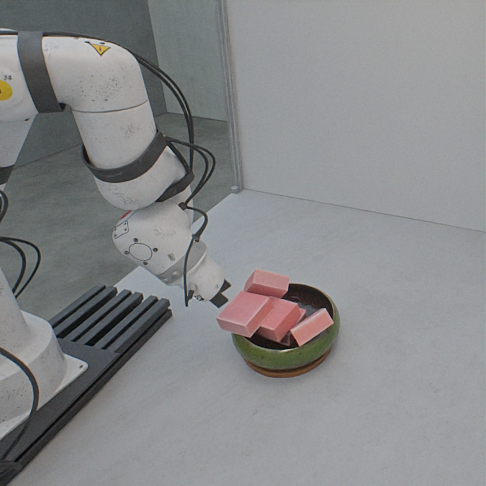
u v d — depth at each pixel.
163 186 0.540
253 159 1.185
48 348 0.550
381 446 0.587
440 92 0.985
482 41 0.914
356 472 0.554
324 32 0.979
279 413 0.619
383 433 0.604
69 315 0.709
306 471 0.550
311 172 1.163
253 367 0.677
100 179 0.493
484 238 1.100
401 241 1.055
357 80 1.015
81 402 0.597
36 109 0.428
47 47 0.417
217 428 0.591
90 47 0.437
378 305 0.841
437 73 0.966
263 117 1.116
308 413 0.622
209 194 2.702
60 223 2.281
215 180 2.885
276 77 1.056
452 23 0.911
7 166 0.541
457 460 0.579
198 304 0.803
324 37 0.984
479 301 0.876
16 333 0.522
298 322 0.722
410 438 0.601
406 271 0.947
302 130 1.109
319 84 1.040
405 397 0.660
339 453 0.574
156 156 0.516
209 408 0.617
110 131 0.468
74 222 2.300
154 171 0.517
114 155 0.481
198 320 0.767
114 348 0.649
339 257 0.974
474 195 1.087
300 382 0.668
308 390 0.657
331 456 0.570
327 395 0.652
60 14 2.918
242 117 1.130
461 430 0.618
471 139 1.020
